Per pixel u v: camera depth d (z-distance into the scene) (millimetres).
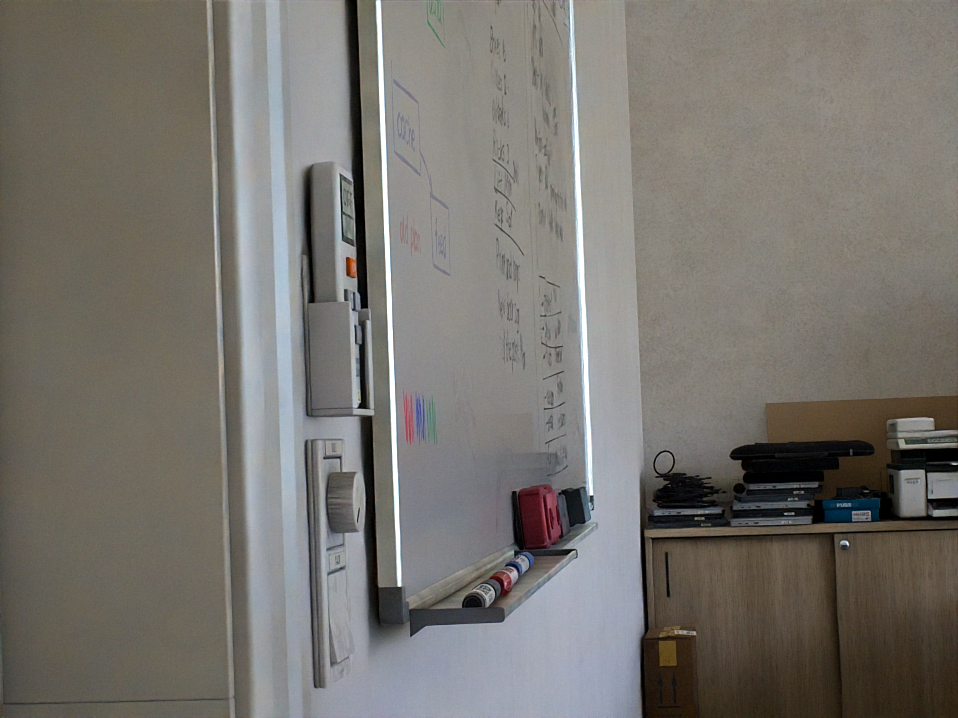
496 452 1919
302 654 996
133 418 939
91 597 938
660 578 5598
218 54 949
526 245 2328
